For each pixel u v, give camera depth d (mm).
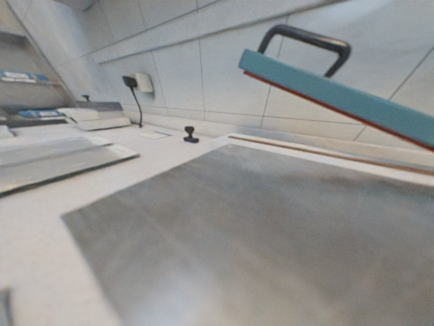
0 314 75
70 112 411
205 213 92
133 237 75
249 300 53
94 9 412
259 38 243
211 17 256
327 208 99
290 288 56
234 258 66
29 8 616
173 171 143
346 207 100
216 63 310
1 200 159
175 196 107
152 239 74
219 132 408
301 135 288
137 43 387
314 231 81
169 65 384
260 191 115
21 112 915
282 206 99
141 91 489
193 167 152
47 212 144
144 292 54
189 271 61
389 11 164
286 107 286
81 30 506
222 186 120
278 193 113
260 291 55
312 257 68
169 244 72
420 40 164
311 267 63
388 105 133
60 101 1177
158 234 77
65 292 86
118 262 64
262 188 119
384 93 203
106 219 85
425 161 209
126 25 383
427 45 163
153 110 560
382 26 172
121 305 51
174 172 141
